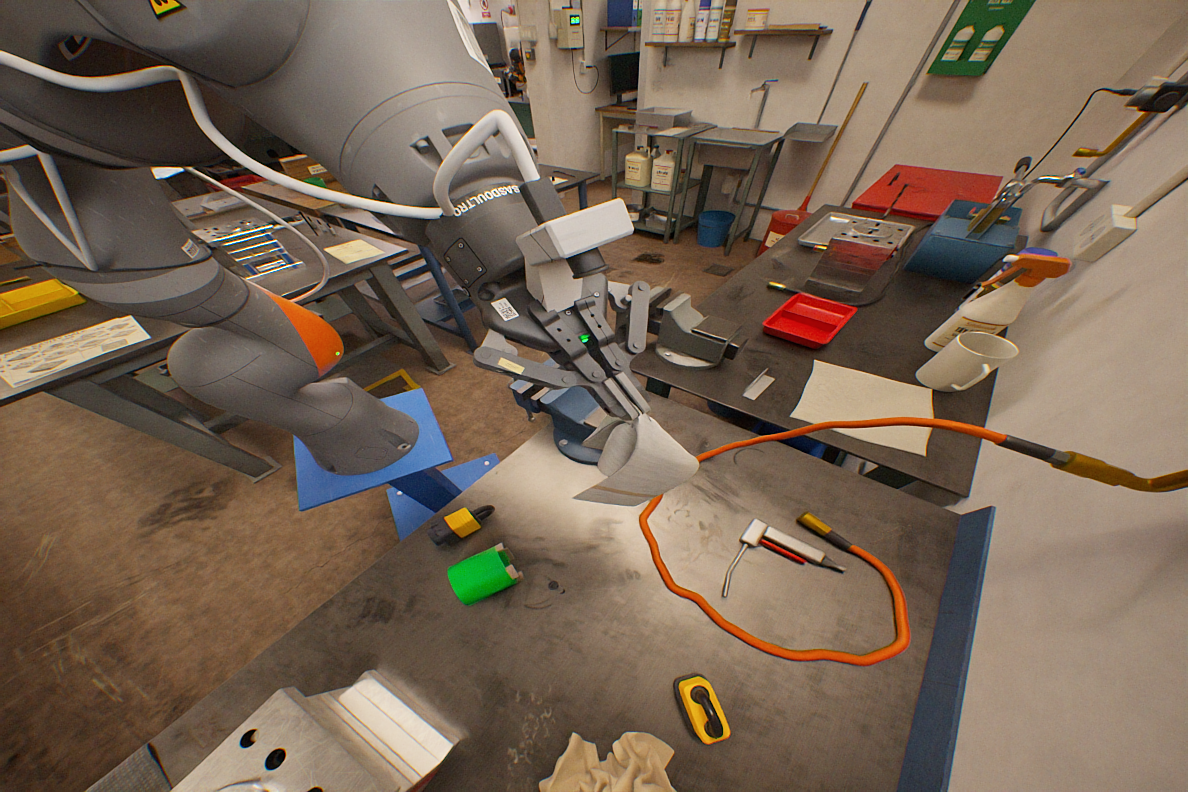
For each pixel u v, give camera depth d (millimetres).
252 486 1572
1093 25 1645
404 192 177
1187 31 1297
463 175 177
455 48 167
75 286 407
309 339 615
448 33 166
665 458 280
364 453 824
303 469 873
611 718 442
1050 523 458
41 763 994
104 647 1176
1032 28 1728
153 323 1117
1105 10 1605
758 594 533
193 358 544
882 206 1495
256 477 1591
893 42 1969
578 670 475
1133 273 648
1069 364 635
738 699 453
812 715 441
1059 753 305
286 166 1767
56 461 1678
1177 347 467
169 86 218
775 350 910
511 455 707
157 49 140
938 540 582
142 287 418
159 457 1684
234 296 499
